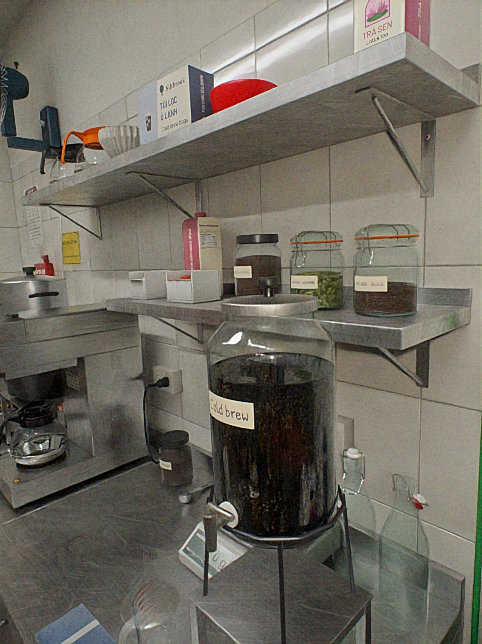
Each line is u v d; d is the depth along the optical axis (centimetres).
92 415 127.6
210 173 109.6
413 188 75.5
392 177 78.0
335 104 62.6
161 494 120.4
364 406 89.3
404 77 53.9
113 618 79.2
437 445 78.9
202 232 103.6
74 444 138.8
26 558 96.4
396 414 84.1
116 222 156.3
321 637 51.5
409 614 77.2
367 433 89.7
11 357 110.6
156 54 124.6
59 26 167.8
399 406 83.4
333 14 82.0
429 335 59.7
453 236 71.7
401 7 53.8
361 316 64.5
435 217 73.4
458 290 71.0
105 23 142.7
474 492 75.1
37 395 121.9
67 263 194.7
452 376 75.1
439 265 74.2
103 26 143.8
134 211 146.0
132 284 111.5
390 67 50.8
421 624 75.1
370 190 81.5
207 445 133.6
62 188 124.3
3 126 168.1
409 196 76.2
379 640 72.3
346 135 79.5
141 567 92.0
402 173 76.5
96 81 152.5
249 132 74.9
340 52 82.0
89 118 160.3
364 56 52.0
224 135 76.0
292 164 94.1
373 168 80.4
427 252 75.2
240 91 80.9
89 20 150.1
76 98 165.8
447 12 67.7
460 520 77.6
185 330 133.5
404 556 84.8
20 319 114.8
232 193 109.4
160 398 150.8
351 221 85.4
